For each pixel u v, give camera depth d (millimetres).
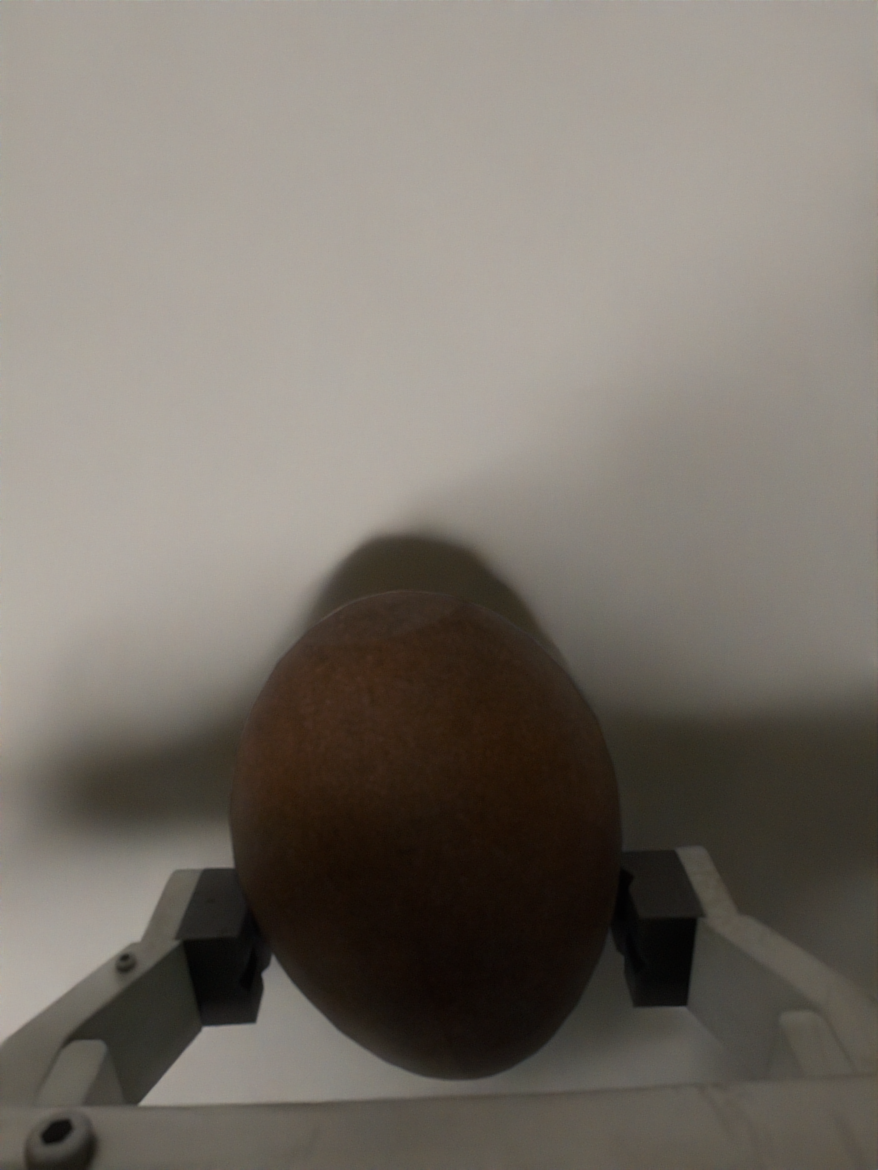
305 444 140
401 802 87
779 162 133
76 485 142
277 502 142
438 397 139
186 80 134
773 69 131
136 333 139
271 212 136
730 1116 70
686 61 131
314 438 140
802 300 135
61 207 137
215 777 148
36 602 145
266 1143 70
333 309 138
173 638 145
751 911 148
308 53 133
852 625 141
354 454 140
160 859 150
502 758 90
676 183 134
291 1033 153
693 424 138
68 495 142
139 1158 68
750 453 138
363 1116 72
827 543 140
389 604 105
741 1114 70
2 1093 83
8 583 145
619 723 144
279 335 138
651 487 140
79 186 136
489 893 87
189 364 139
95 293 138
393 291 137
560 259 136
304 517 142
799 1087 73
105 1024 95
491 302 137
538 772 92
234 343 139
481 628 102
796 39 131
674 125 133
